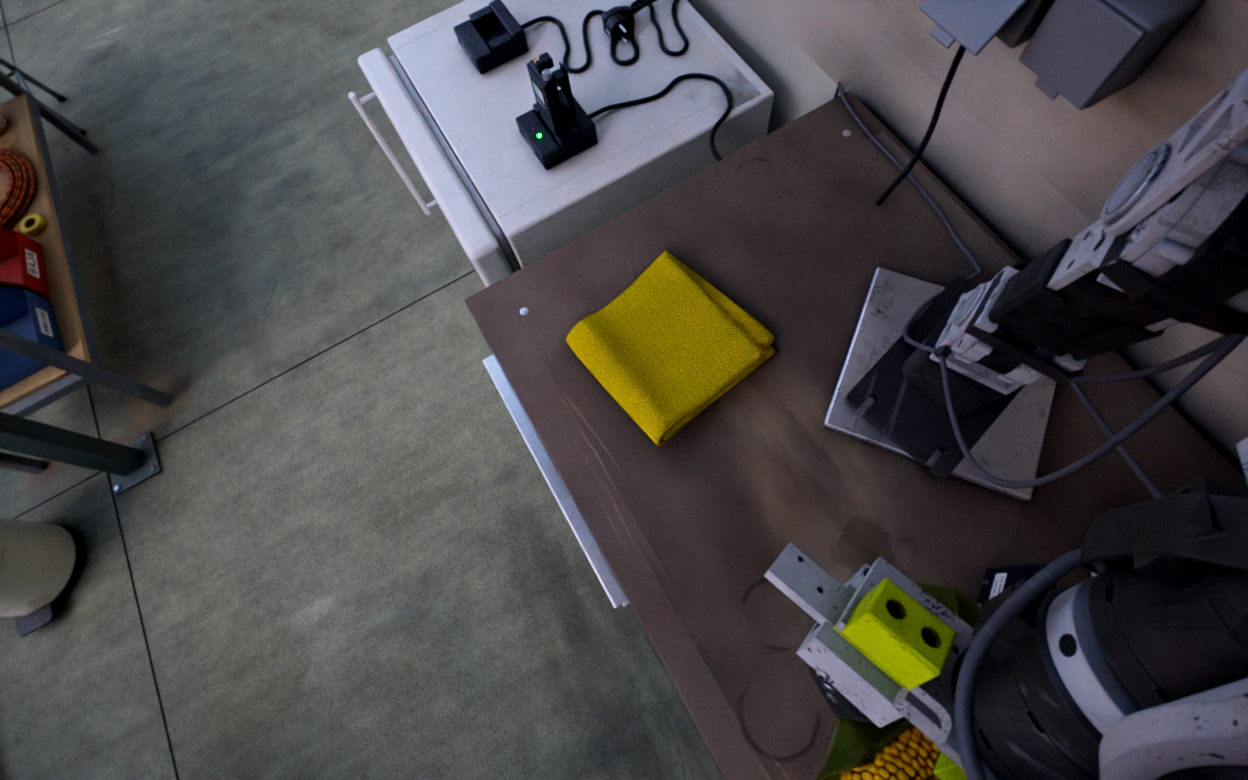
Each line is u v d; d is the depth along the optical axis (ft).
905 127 2.564
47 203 5.686
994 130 2.183
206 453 5.564
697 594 1.968
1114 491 1.960
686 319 2.254
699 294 2.279
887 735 0.898
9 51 7.942
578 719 4.486
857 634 0.717
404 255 6.155
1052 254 1.220
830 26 2.652
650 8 3.206
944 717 0.697
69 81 7.614
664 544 2.035
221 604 5.048
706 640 1.916
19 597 4.836
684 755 4.338
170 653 4.943
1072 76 1.646
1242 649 0.356
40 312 5.053
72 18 8.066
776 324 2.287
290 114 7.033
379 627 4.860
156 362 5.975
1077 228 2.089
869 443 2.073
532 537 5.003
